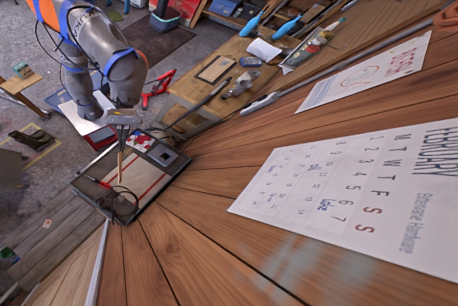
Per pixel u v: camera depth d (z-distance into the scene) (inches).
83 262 31.66
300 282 6.69
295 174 11.39
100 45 13.44
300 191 10.03
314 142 12.56
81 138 75.68
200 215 15.79
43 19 16.32
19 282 44.24
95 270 22.38
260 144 18.75
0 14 108.95
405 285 4.93
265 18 93.90
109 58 13.36
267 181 12.83
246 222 11.14
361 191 7.71
